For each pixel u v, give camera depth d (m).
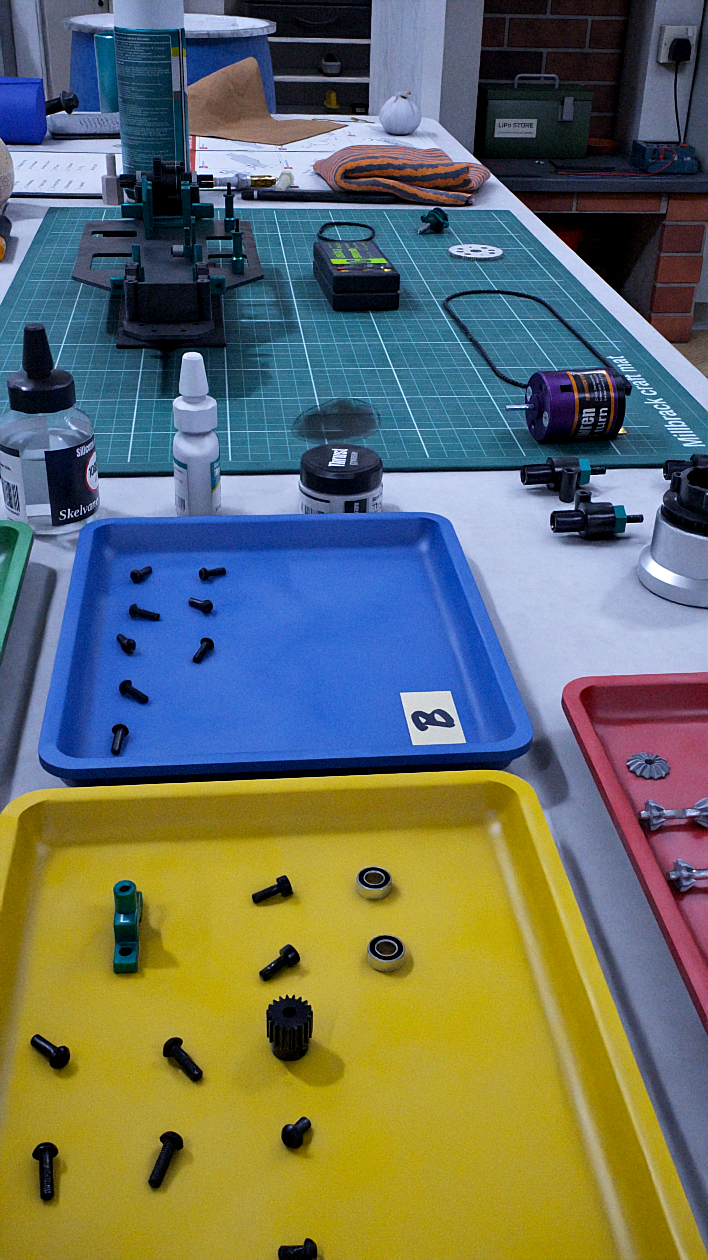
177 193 0.929
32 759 0.403
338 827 0.368
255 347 0.772
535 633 0.482
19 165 1.264
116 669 0.444
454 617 0.477
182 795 0.362
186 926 0.334
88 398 0.685
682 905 0.346
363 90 5.561
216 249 0.985
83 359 0.742
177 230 0.889
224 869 0.354
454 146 1.461
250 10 5.068
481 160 3.176
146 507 0.572
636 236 3.339
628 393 0.643
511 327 0.824
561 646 0.474
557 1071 0.295
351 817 0.369
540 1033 0.305
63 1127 0.278
